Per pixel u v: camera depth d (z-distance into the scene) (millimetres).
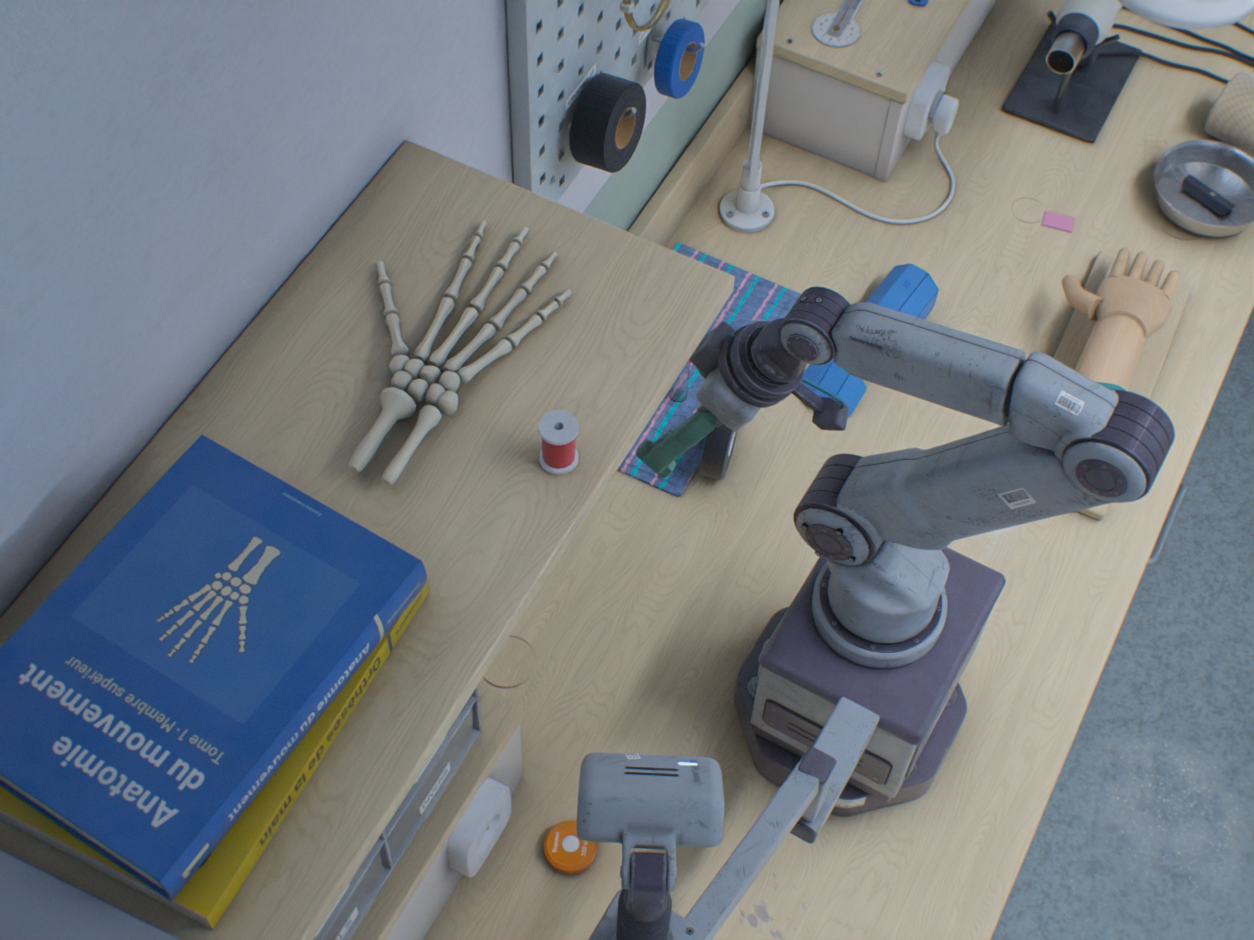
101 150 1009
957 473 1318
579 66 1590
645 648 1790
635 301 1280
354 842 1036
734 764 1718
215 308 1208
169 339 1168
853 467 1453
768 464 1926
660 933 1091
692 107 2039
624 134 1649
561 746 1725
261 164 1183
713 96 2099
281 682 1034
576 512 1173
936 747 1684
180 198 1108
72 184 997
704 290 1288
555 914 1627
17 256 978
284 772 1038
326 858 1030
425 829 1503
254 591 1069
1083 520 1894
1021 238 2127
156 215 1090
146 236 1090
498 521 1168
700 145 2079
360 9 1219
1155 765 2664
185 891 994
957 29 2190
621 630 1801
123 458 1178
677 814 1042
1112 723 2702
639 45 1716
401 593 1078
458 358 1226
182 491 1110
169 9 1012
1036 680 1780
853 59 2071
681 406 1963
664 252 1308
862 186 2170
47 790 991
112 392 1130
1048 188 2177
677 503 1893
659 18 1607
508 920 1622
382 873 1476
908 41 2091
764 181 2171
